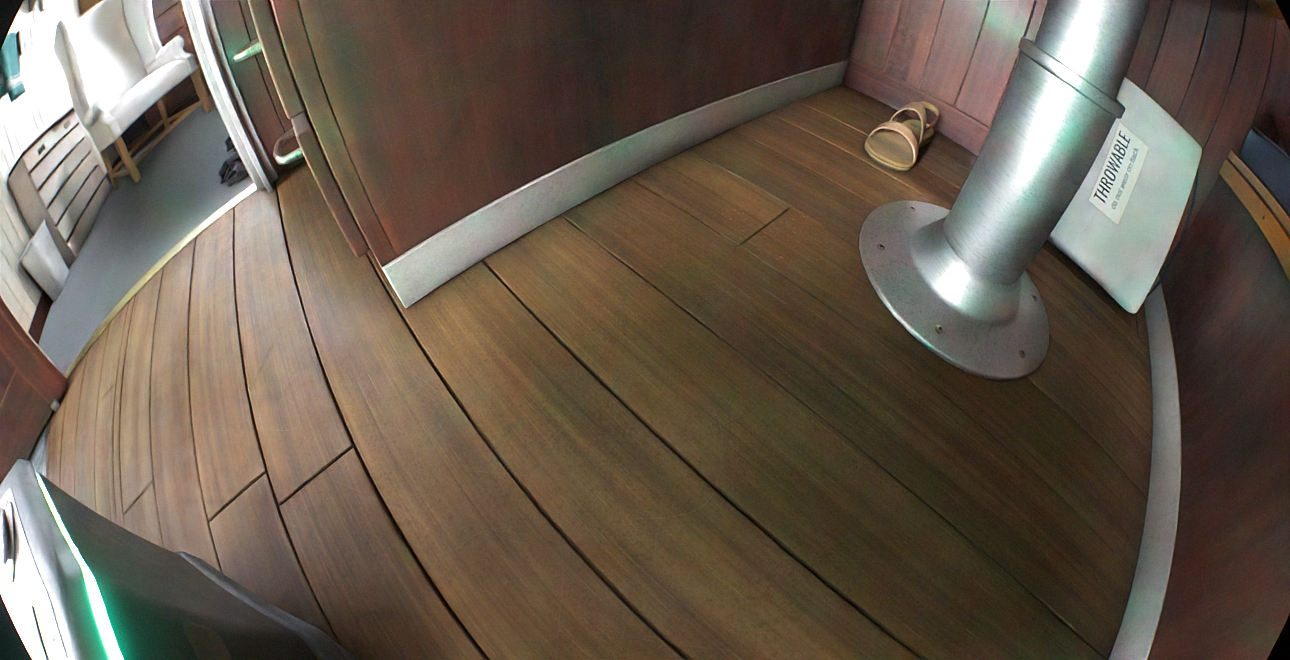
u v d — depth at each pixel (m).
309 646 0.146
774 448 0.330
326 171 0.295
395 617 0.234
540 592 0.259
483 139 0.369
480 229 0.426
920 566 0.262
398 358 0.373
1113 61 0.163
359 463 0.307
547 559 0.275
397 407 0.342
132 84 0.708
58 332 0.345
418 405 0.345
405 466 0.310
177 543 0.216
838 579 0.264
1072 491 0.279
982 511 0.284
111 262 0.498
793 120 0.679
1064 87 0.212
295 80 0.228
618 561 0.276
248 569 0.227
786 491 0.308
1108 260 0.425
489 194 0.414
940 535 0.276
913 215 0.508
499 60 0.326
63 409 0.242
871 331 0.403
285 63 0.210
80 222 0.580
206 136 0.882
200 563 0.158
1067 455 0.304
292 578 0.234
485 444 0.327
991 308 0.386
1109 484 0.274
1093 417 0.328
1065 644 0.185
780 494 0.307
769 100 0.667
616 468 0.320
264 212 0.537
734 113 0.621
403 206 0.348
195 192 0.627
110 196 0.812
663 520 0.296
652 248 0.466
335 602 0.231
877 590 0.255
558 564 0.273
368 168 0.300
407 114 0.297
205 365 0.351
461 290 0.426
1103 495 0.268
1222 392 0.169
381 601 0.240
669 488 0.311
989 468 0.308
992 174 0.325
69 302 0.412
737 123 0.644
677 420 0.345
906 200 0.550
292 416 0.326
